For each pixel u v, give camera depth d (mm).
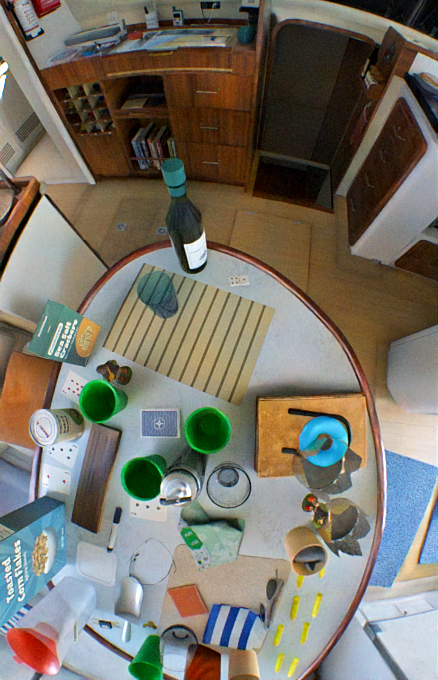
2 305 432
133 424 521
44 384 711
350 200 1335
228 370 544
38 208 467
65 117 1044
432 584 848
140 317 580
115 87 957
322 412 469
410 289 1340
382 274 1367
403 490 1037
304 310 576
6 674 312
